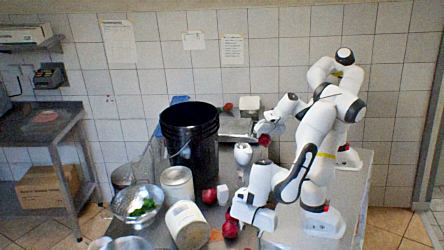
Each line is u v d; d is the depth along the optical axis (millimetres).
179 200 1977
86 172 3403
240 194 1679
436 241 2943
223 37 2753
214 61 2840
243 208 1701
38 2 2769
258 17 2669
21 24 2743
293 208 2085
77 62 2943
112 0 2713
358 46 2699
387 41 2668
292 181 1552
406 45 2669
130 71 2936
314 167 1745
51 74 2858
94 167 3332
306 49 2739
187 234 1718
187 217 1727
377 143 3022
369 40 2675
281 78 2852
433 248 2893
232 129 2548
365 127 2970
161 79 2943
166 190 1962
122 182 3021
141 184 2017
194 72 2893
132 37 2812
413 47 2671
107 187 3458
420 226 3079
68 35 2854
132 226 1919
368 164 2387
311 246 1856
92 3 2735
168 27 2758
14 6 2798
